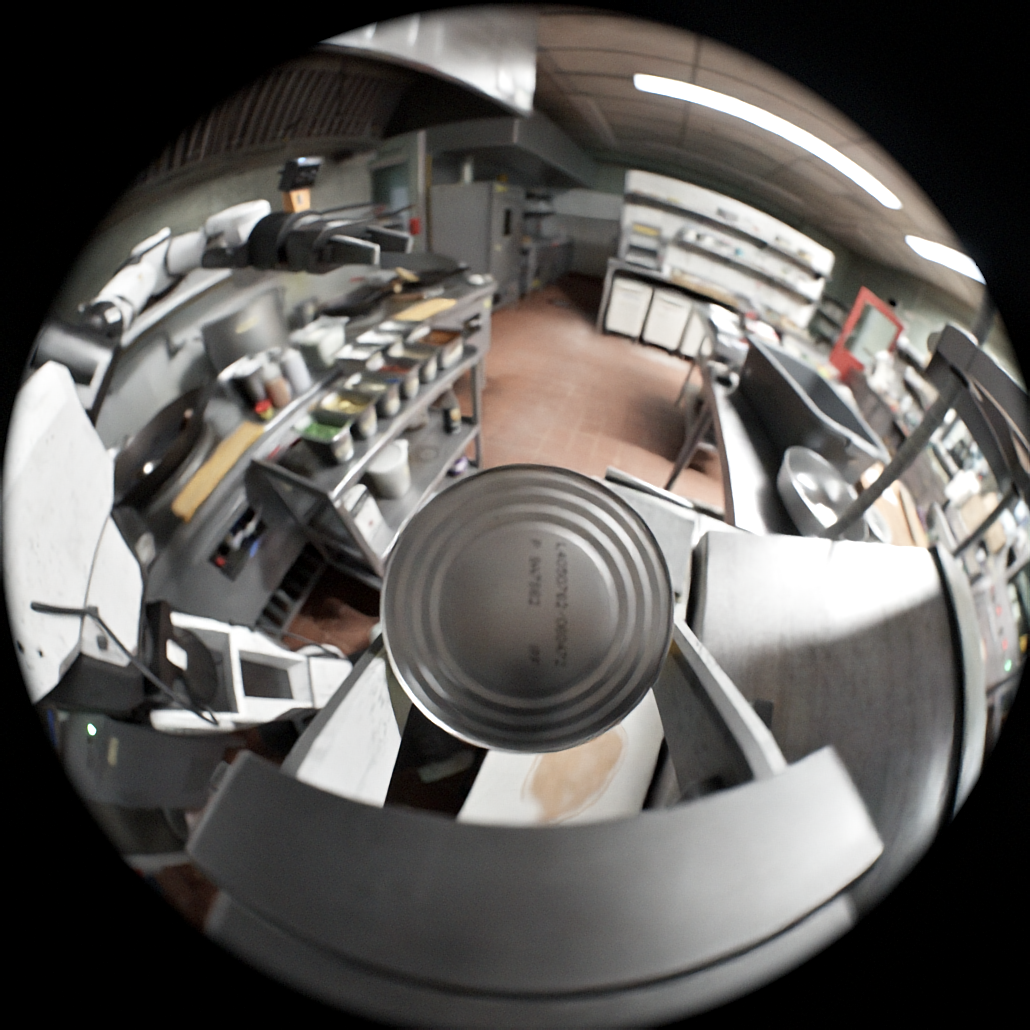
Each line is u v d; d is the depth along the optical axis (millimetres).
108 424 451
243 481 702
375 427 726
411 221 2093
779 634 266
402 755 797
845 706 175
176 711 188
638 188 1983
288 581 1131
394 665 70
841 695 186
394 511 1006
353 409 682
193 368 823
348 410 681
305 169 124
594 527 80
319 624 1177
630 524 79
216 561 676
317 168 136
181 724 185
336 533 940
